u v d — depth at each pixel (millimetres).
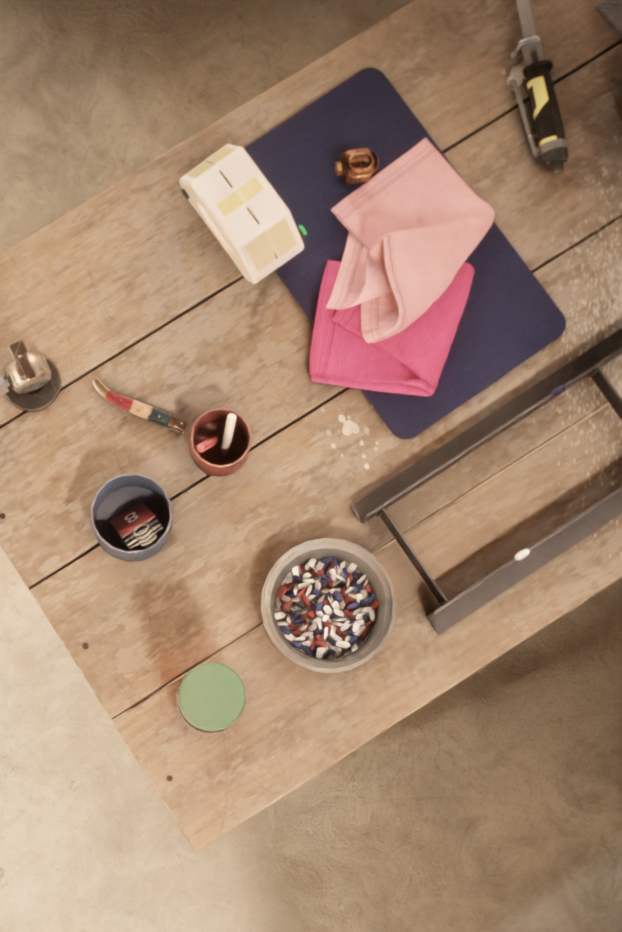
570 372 1701
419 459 1692
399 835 2438
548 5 1753
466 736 2457
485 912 2425
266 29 2592
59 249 1718
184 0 2597
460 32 1749
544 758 2453
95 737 2454
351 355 1686
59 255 1717
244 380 1701
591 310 1712
